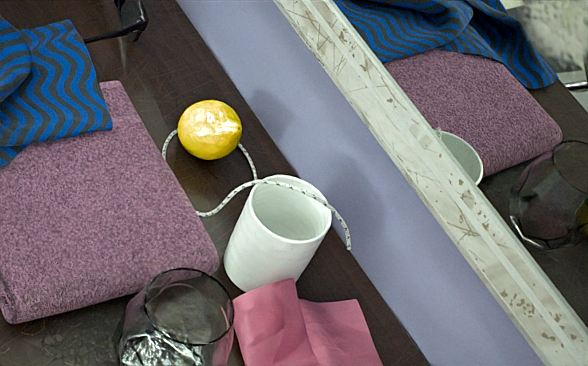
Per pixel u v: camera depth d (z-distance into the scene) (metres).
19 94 1.096
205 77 1.240
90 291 0.992
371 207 1.109
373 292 1.126
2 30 1.101
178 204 1.076
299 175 1.195
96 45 1.220
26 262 0.984
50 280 0.980
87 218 1.032
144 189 1.074
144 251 1.030
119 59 1.217
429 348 1.090
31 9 1.223
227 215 1.130
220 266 1.088
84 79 1.136
